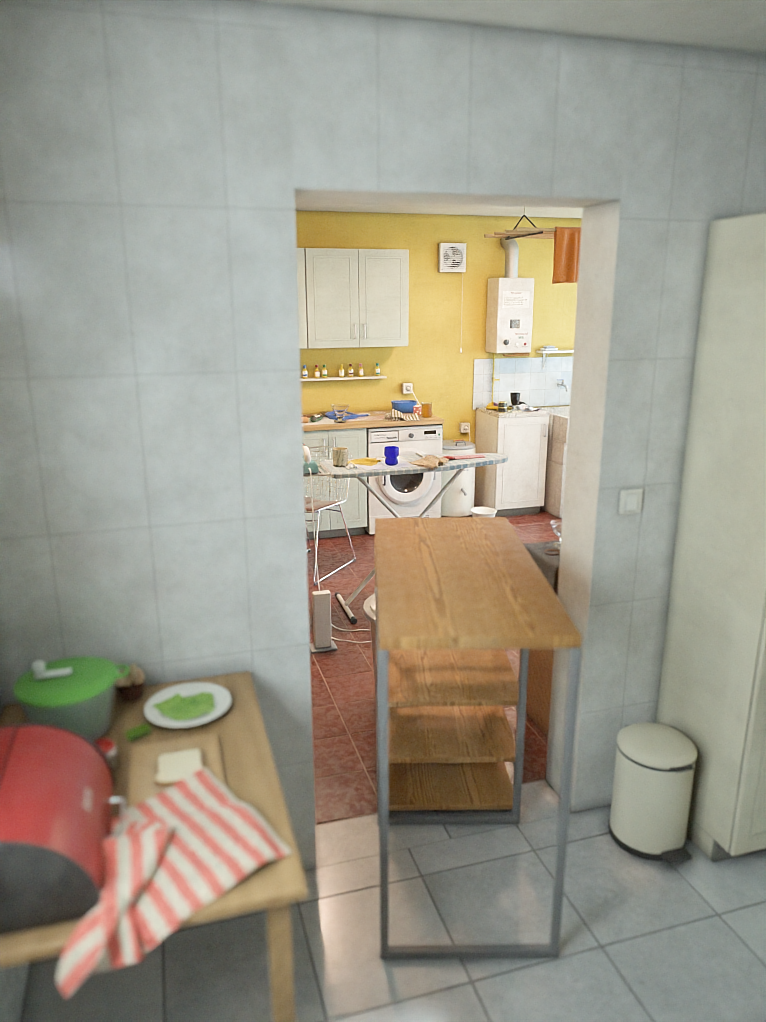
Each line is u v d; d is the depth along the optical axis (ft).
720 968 6.662
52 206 5.621
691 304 7.394
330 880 7.706
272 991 4.701
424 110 6.200
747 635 7.176
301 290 17.872
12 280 5.673
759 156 7.183
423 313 19.944
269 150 5.945
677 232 7.146
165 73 5.604
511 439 19.974
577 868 7.848
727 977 6.573
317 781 9.302
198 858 4.527
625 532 7.883
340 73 5.945
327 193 6.375
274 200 6.052
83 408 6.052
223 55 5.681
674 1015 6.227
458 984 6.526
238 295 6.164
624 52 6.548
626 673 8.387
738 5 5.775
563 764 6.265
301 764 7.499
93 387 6.032
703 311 7.393
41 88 5.409
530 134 6.502
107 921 4.039
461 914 7.268
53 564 6.305
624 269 7.090
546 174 6.635
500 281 19.559
